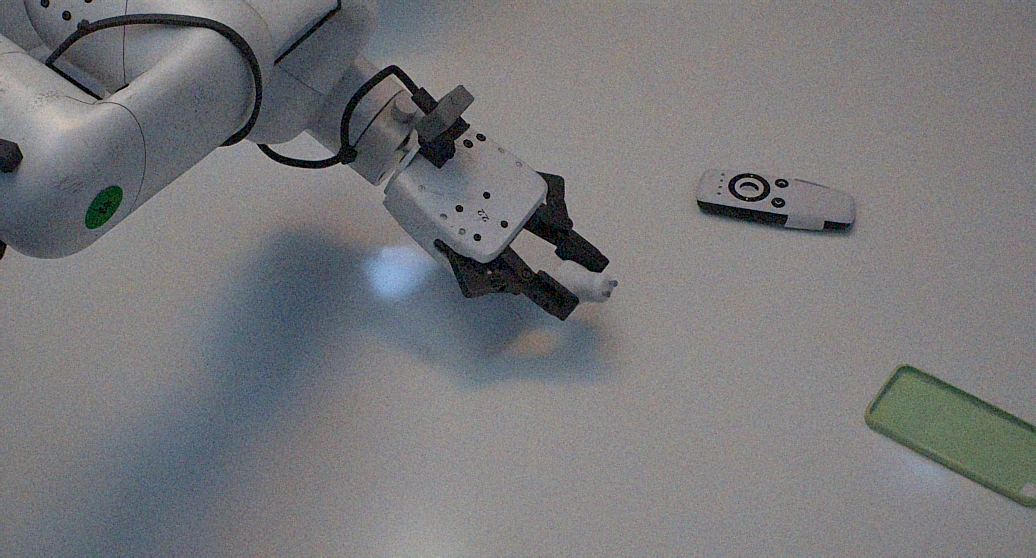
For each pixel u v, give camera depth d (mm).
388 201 1115
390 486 1082
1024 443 1097
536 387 1145
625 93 1397
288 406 1137
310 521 1061
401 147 1118
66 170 686
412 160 1105
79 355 1178
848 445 1100
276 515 1066
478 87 1407
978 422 1112
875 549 1035
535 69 1425
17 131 686
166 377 1160
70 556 1045
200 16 759
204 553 1044
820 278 1221
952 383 1140
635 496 1071
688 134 1353
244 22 774
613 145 1344
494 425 1120
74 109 699
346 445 1109
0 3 1371
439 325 1193
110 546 1050
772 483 1077
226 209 1295
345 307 1209
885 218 1270
